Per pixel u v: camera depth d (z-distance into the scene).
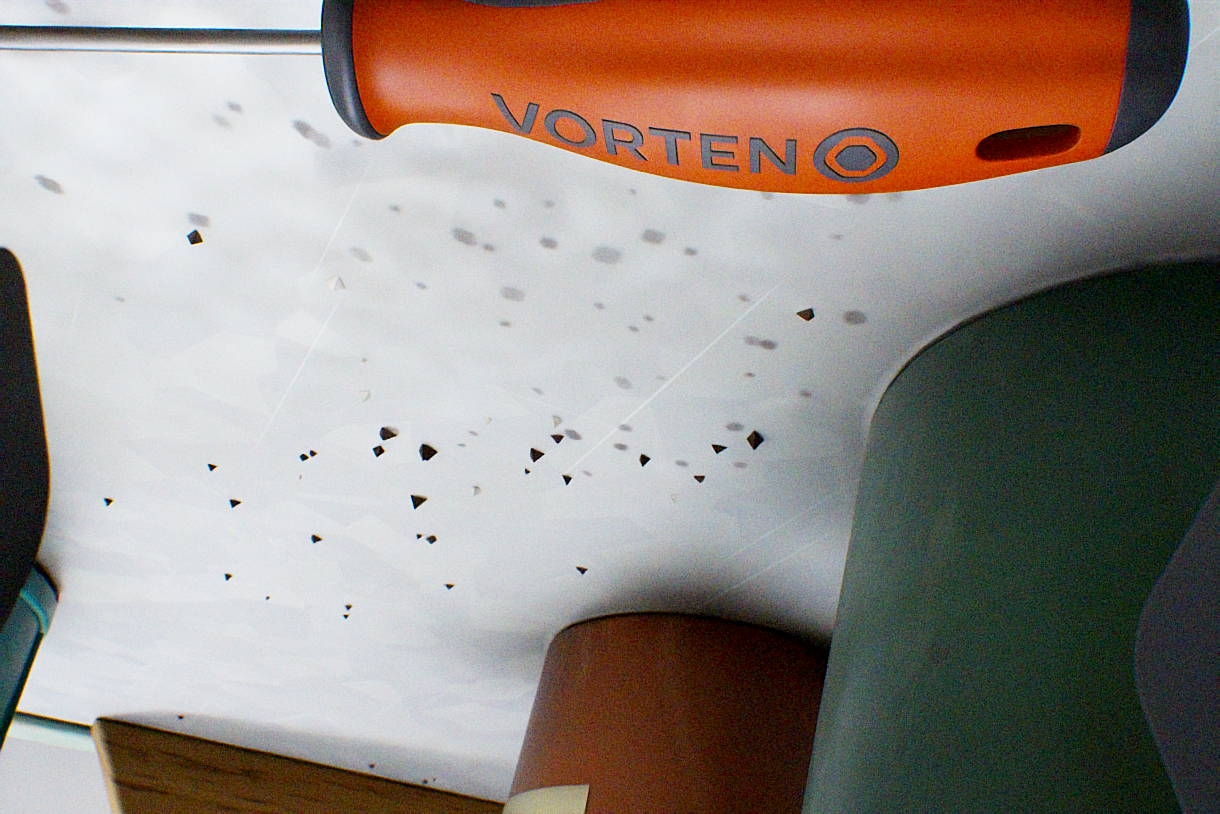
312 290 0.194
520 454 0.233
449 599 0.302
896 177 0.118
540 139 0.125
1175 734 0.080
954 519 0.163
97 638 0.361
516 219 0.173
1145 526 0.145
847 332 0.188
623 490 0.241
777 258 0.174
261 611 0.325
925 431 0.177
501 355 0.204
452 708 0.382
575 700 0.290
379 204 0.174
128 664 0.380
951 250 0.169
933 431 0.176
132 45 0.132
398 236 0.180
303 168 0.169
